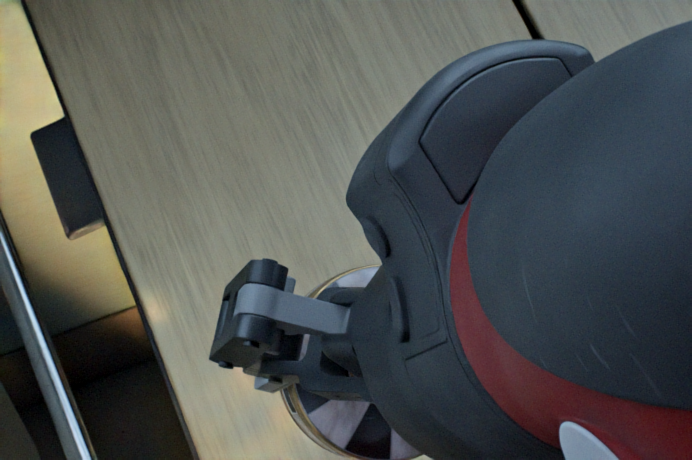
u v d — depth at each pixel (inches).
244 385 30.80
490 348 16.37
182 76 33.68
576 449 15.61
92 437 61.06
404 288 18.79
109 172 32.83
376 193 18.32
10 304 32.51
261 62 33.73
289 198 32.40
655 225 13.18
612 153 13.63
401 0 34.21
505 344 15.82
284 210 32.29
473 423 18.27
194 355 31.10
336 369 23.36
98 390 61.82
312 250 31.90
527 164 14.90
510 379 16.23
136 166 32.86
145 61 33.87
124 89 33.62
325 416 25.39
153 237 32.18
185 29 34.16
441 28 33.88
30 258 54.05
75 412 31.45
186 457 60.56
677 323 13.24
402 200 17.80
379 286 20.67
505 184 15.28
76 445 31.08
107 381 61.96
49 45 34.15
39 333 32.10
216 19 34.22
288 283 22.36
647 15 33.77
